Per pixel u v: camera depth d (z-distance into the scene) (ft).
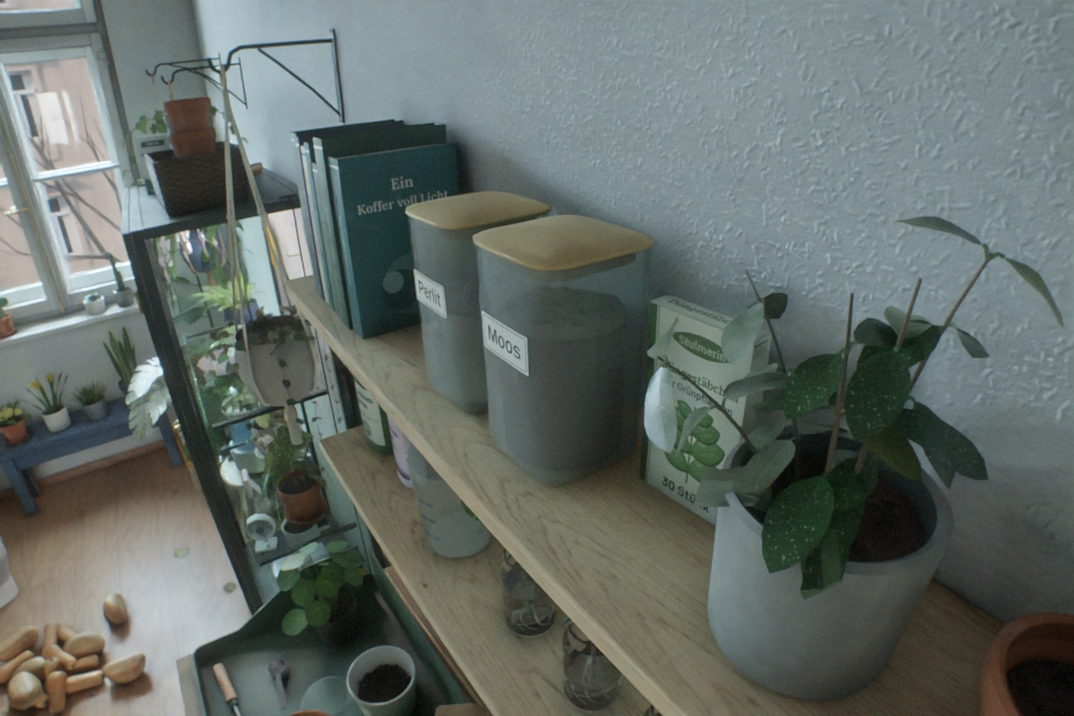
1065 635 0.807
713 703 0.987
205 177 3.951
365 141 2.220
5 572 7.109
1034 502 0.988
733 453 1.066
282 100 4.808
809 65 1.141
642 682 1.068
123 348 9.095
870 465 0.893
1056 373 0.912
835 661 0.900
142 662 6.265
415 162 2.234
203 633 6.929
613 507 1.467
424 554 2.657
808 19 1.110
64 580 7.592
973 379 1.038
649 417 0.922
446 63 2.356
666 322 1.328
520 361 1.434
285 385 3.547
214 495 4.537
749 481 0.969
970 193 0.958
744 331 0.913
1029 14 0.805
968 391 1.051
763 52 1.218
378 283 2.322
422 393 1.985
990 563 1.083
